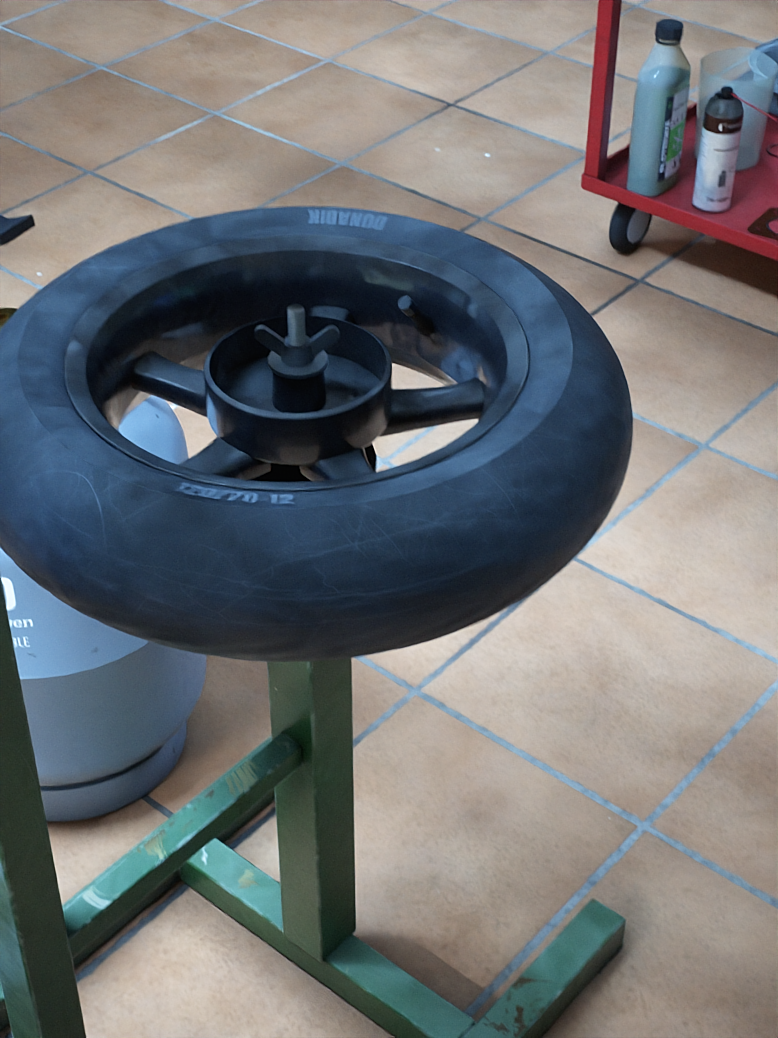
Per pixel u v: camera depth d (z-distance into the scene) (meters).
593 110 2.469
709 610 1.983
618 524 2.109
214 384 1.145
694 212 2.487
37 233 2.688
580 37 3.306
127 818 1.730
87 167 2.867
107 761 1.646
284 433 1.124
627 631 1.953
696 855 1.695
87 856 1.690
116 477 1.030
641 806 1.744
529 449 1.060
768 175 2.579
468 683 1.885
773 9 3.414
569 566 2.045
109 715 1.612
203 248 1.267
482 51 3.251
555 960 1.540
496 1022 1.488
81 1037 1.271
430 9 3.415
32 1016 1.215
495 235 2.687
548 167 2.872
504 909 1.639
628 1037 1.528
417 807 1.742
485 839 1.708
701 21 3.367
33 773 1.091
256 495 1.022
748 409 2.310
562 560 1.074
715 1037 1.528
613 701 1.864
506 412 1.100
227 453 1.147
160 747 1.739
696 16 3.386
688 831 1.717
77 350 1.160
